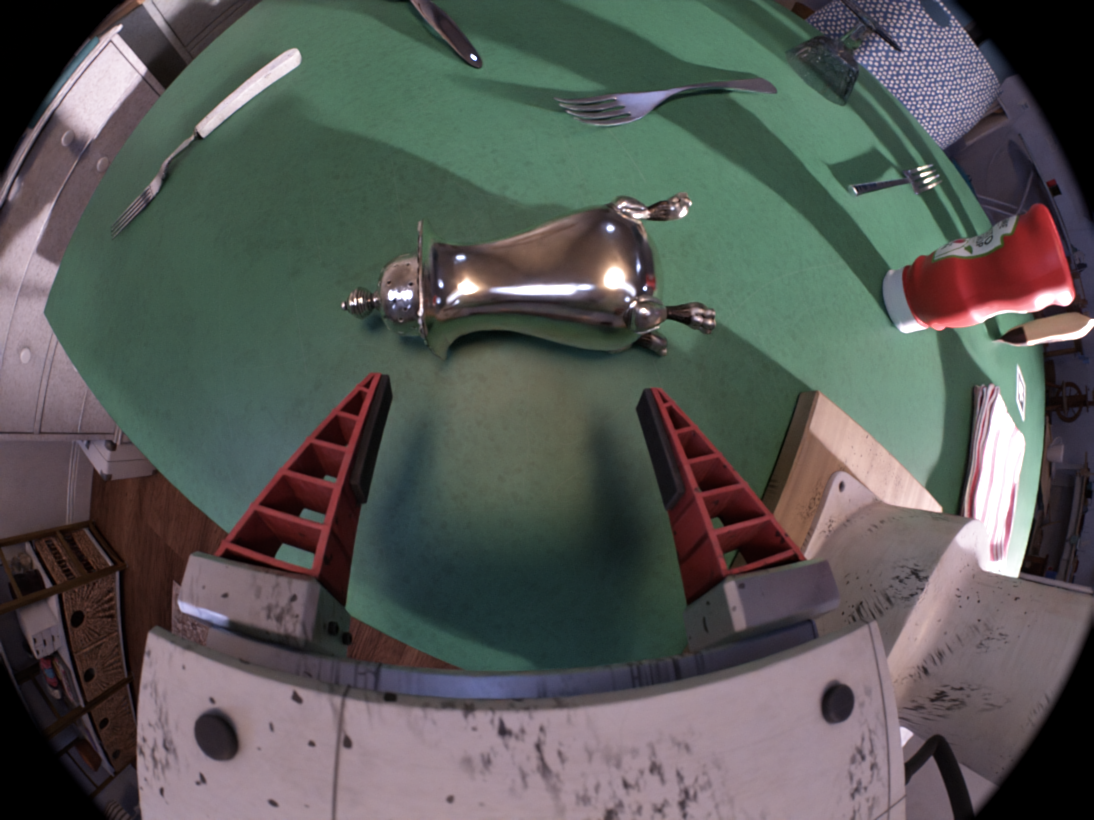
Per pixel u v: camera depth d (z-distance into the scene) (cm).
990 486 19.1
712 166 17.6
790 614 5.4
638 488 16.6
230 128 15.0
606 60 17.3
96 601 57.1
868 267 18.6
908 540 10.6
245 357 15.1
